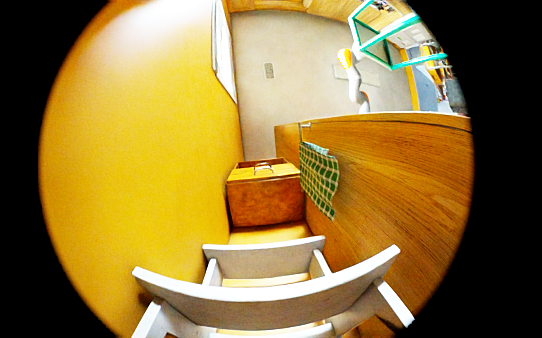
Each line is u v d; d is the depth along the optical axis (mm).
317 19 1639
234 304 108
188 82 413
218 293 114
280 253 396
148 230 194
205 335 151
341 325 130
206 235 461
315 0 1039
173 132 331
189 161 420
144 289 122
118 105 140
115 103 132
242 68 1952
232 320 128
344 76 1899
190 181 412
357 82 960
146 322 59
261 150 2270
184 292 108
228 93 1250
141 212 188
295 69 1958
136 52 146
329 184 397
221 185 776
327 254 508
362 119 278
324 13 1336
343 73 1886
